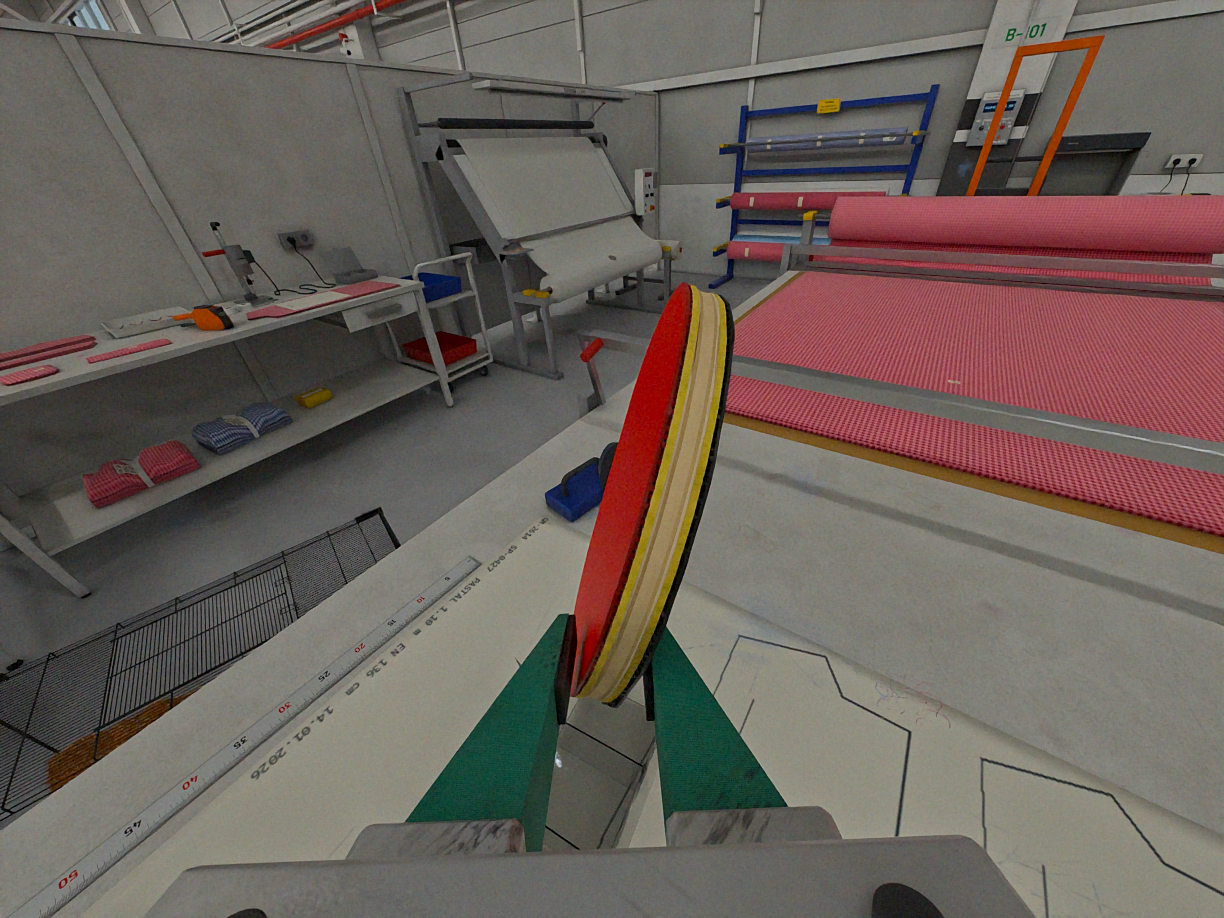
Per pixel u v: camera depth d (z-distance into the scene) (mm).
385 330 3328
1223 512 744
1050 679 543
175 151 2201
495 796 73
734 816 64
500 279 4074
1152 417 993
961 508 797
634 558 93
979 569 684
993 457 902
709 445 95
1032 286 1867
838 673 562
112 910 415
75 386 2152
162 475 2063
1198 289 1666
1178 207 1729
